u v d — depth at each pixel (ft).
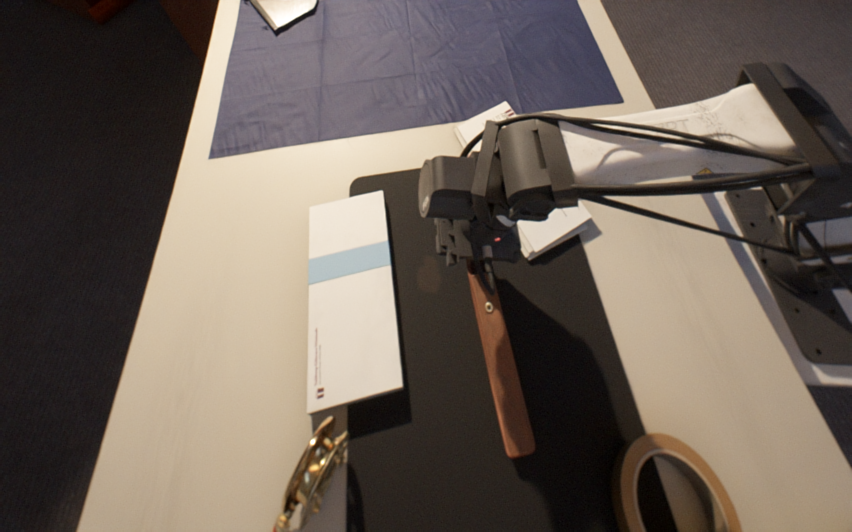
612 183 1.589
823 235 1.928
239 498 1.960
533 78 3.006
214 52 3.274
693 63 5.891
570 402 2.051
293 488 1.833
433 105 2.916
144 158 5.475
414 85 3.013
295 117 2.917
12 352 4.474
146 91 6.032
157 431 2.093
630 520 1.755
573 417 2.025
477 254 1.823
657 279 2.311
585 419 2.021
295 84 3.067
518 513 1.884
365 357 2.106
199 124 2.933
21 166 5.527
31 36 6.700
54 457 4.040
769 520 1.880
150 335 2.290
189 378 2.183
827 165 1.311
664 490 1.910
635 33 6.210
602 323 2.203
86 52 6.475
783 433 2.009
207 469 2.014
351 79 3.067
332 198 2.600
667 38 6.139
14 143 5.709
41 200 5.272
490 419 2.029
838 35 6.074
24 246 5.001
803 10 6.333
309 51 3.231
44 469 4.006
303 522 1.806
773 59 5.890
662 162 1.503
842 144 1.373
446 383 2.099
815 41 6.030
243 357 2.209
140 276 4.738
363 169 2.689
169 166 5.394
